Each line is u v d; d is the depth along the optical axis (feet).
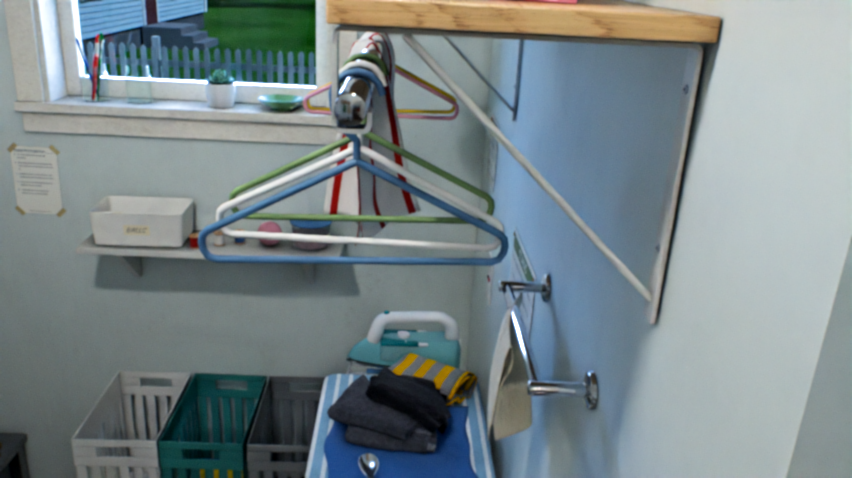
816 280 1.393
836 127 1.349
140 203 7.024
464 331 7.648
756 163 1.645
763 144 1.617
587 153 3.125
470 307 7.552
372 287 7.454
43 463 8.128
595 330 2.893
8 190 7.031
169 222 6.614
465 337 7.673
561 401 3.416
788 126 1.516
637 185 2.456
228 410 7.772
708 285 1.871
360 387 5.408
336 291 7.463
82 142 6.882
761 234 1.610
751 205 1.661
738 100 1.746
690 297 1.981
